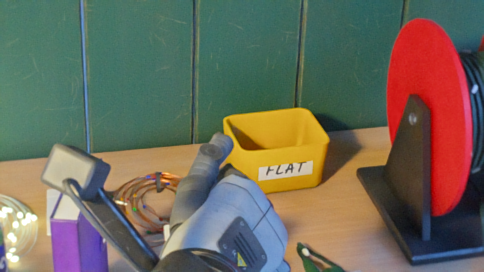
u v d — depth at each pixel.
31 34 1.048
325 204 1.058
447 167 0.936
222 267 0.526
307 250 0.977
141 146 1.147
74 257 0.780
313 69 1.147
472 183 1.010
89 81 1.090
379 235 1.012
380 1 1.121
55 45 1.060
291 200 1.063
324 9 1.111
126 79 1.099
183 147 1.150
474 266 0.971
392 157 1.048
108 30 1.065
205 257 0.530
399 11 1.133
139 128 1.134
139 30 1.073
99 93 1.100
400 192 1.034
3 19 1.032
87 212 0.480
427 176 0.973
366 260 0.976
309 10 1.107
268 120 1.109
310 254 0.982
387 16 1.133
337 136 1.182
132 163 1.118
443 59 0.923
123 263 0.961
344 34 1.133
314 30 1.122
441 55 0.927
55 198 1.016
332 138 1.177
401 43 1.021
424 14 1.143
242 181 0.625
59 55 1.067
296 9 1.103
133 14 1.062
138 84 1.105
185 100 1.129
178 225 0.598
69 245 0.775
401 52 1.024
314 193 1.076
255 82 1.138
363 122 1.200
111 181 1.085
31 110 1.093
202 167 0.644
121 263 0.961
